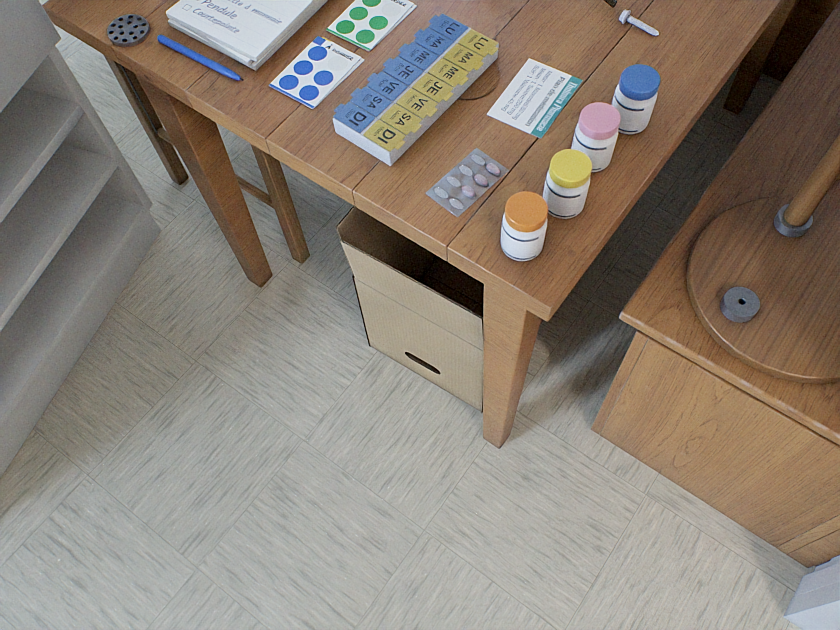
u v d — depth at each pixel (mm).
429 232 834
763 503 1279
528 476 1461
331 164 884
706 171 1779
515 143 887
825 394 1033
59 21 1033
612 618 1339
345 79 945
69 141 1499
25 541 1445
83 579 1408
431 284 1664
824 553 1280
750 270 1106
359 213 1263
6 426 1474
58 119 1344
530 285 798
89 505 1472
